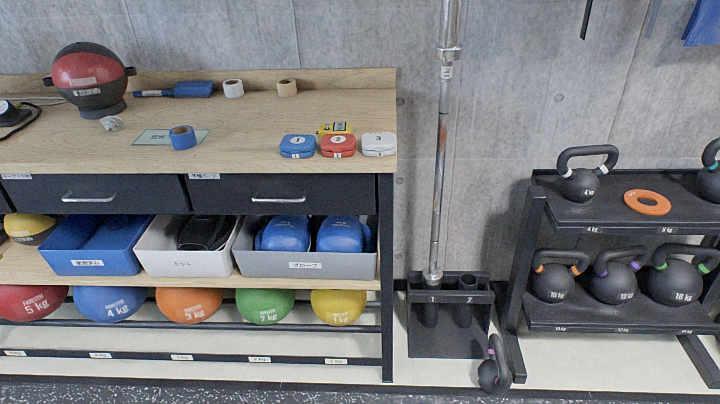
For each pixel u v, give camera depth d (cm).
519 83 134.5
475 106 139.3
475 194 157.7
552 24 124.6
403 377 153.5
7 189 114.6
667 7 120.6
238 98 133.9
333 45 131.1
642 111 137.3
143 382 155.5
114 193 112.0
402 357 160.0
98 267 131.0
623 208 126.6
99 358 153.8
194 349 166.0
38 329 176.3
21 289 149.8
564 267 149.0
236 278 131.0
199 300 148.3
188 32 131.3
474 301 155.9
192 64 136.7
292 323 157.2
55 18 131.2
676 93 133.6
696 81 131.2
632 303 150.3
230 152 107.0
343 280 128.8
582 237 165.7
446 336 165.6
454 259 175.2
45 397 152.4
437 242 148.2
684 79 131.1
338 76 134.9
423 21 126.0
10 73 141.6
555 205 128.9
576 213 125.5
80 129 120.4
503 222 163.9
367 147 101.1
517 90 135.7
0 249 145.8
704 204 126.7
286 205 112.6
